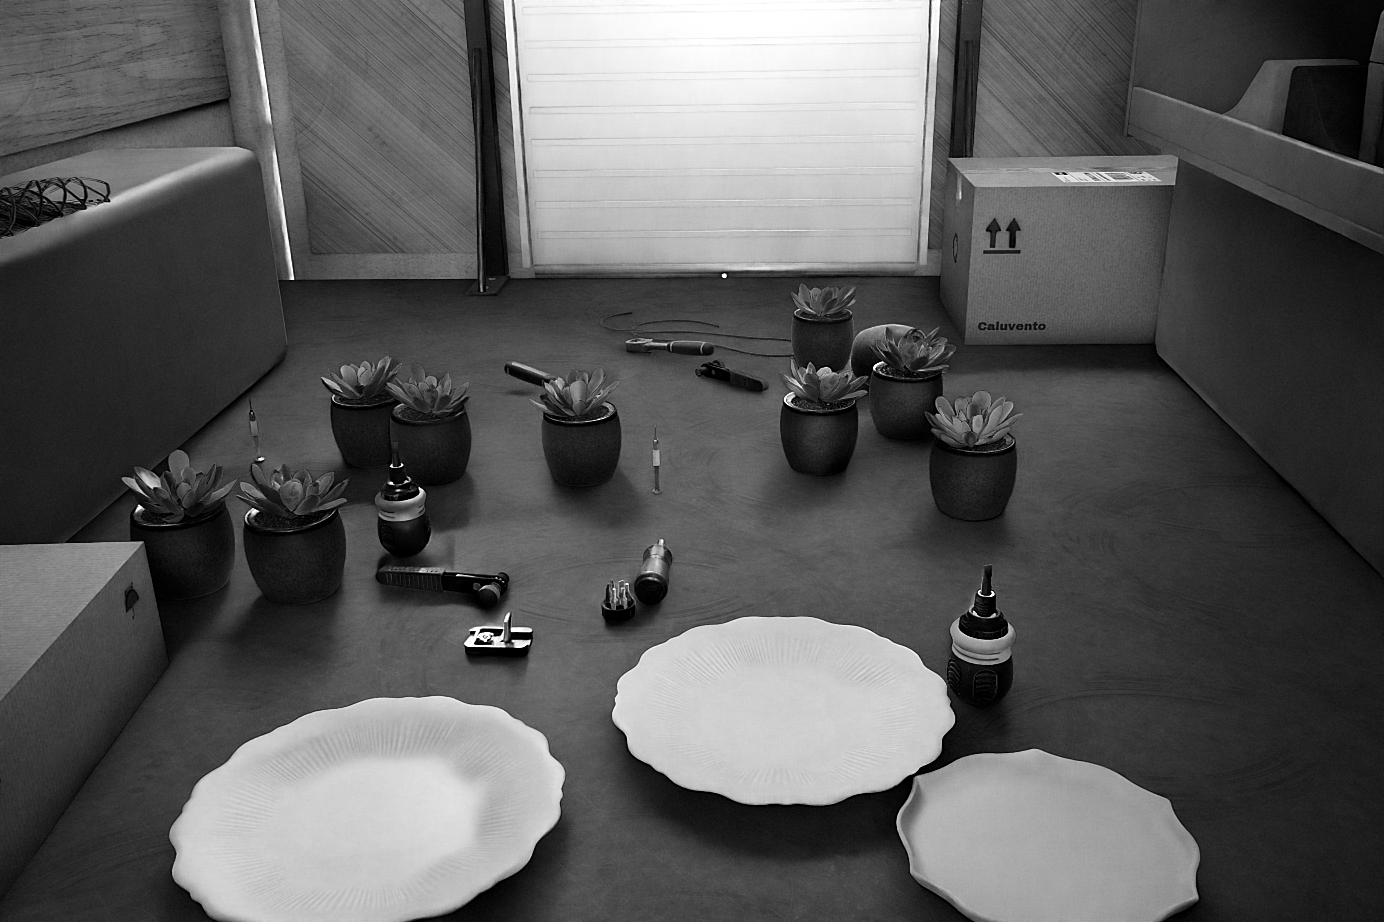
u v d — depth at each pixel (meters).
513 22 2.316
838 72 2.342
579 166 2.432
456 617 1.212
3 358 1.242
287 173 2.517
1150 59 1.757
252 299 1.851
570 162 2.430
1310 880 0.850
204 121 2.299
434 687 1.095
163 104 2.110
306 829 0.904
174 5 2.150
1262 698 1.057
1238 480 1.492
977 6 2.285
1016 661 1.119
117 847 0.903
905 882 0.854
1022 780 0.946
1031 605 1.215
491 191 2.452
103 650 1.010
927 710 1.008
